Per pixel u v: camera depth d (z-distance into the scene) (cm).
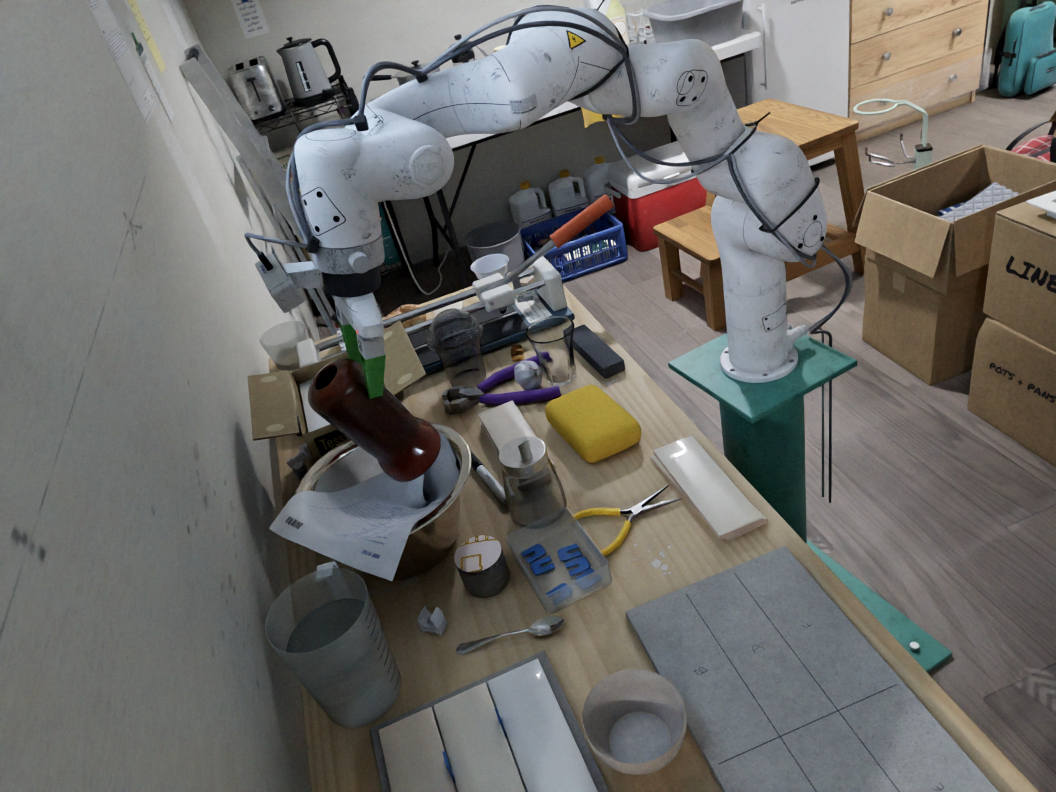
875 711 73.5
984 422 213.0
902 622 168.8
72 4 117.8
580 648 87.8
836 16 330.3
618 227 326.5
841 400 233.2
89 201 89.4
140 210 111.3
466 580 95.7
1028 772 141.1
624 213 339.4
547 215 369.4
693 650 83.0
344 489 108.9
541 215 367.9
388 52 333.6
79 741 47.2
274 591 105.3
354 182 76.1
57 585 51.4
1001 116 370.7
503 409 123.8
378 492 112.0
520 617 93.2
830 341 135.5
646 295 308.9
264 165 232.9
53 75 94.1
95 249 85.0
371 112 83.0
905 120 386.0
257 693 82.8
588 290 322.8
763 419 130.8
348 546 91.9
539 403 127.6
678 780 73.7
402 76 309.5
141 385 83.1
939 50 368.7
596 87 91.9
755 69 330.8
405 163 77.3
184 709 63.5
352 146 74.9
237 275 177.4
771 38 326.1
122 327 84.1
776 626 83.1
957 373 230.1
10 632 44.6
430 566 101.9
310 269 81.1
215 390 115.1
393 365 118.2
